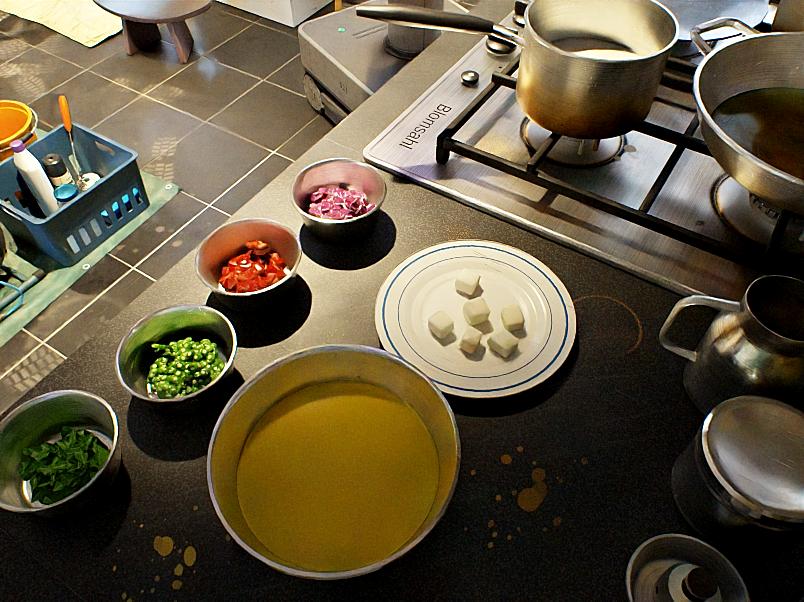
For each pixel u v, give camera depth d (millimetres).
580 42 697
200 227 1930
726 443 414
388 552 402
